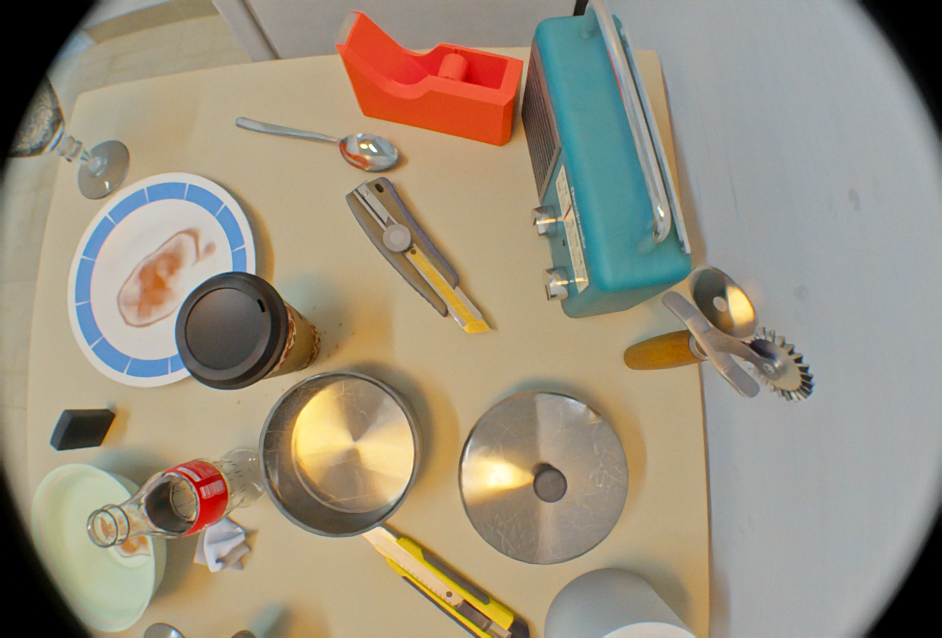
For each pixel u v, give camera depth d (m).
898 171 0.197
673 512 0.376
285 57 0.762
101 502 0.365
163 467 0.382
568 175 0.299
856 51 0.211
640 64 0.445
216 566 0.339
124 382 0.376
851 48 0.214
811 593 0.260
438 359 0.398
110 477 0.320
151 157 0.431
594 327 0.402
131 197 0.406
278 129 0.426
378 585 0.367
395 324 0.403
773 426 0.316
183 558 0.369
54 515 0.337
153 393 0.393
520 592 0.366
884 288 0.214
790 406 0.297
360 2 0.652
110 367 0.379
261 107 0.438
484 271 0.410
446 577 0.357
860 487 0.228
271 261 0.412
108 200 0.402
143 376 0.378
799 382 0.209
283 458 0.364
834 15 0.221
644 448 0.385
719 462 0.395
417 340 0.400
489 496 0.315
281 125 0.435
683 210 0.459
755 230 0.335
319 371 0.396
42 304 0.406
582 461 0.317
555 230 0.357
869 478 0.222
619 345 0.399
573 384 0.394
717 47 0.365
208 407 0.391
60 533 0.340
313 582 0.367
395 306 0.405
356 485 0.377
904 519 0.191
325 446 0.382
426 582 0.358
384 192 0.400
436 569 0.359
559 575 0.369
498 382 0.394
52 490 0.330
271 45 0.742
